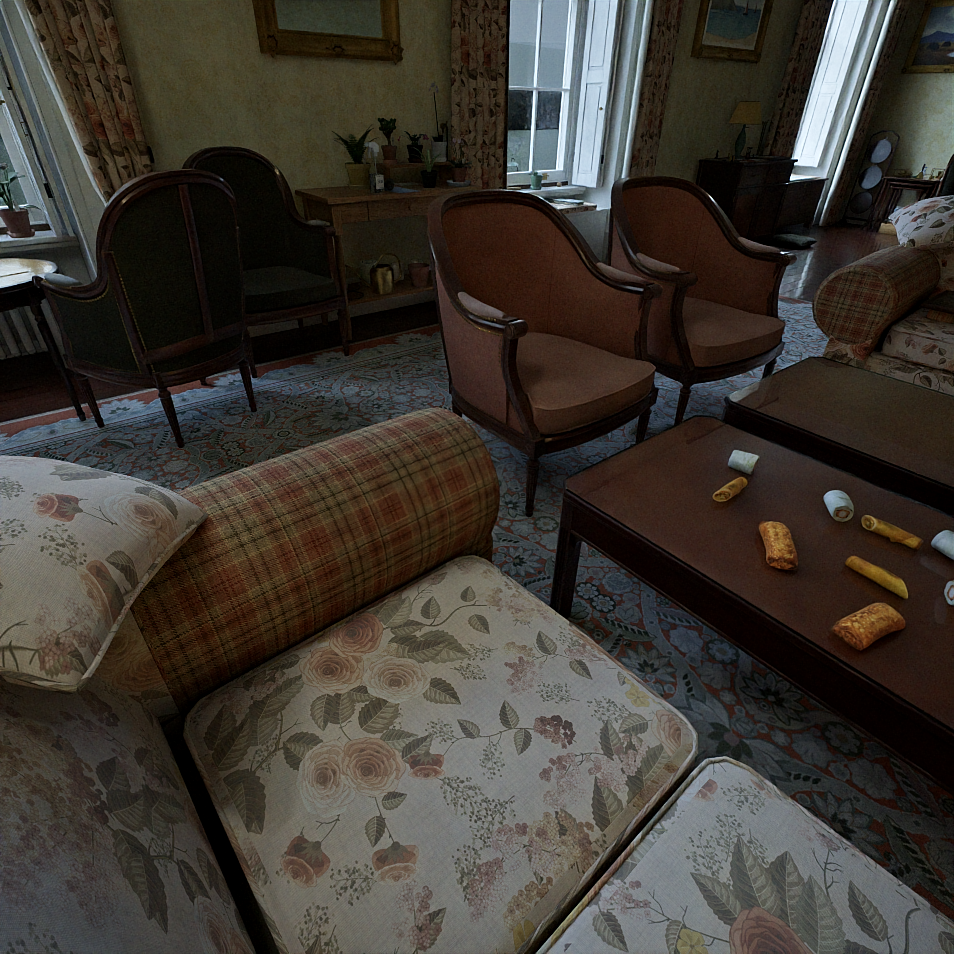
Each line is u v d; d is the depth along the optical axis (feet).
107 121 7.887
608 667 2.895
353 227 11.253
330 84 9.858
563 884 2.103
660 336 7.389
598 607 5.137
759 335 7.424
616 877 2.130
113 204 5.533
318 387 9.005
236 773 2.410
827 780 3.841
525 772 2.398
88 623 1.743
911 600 3.301
